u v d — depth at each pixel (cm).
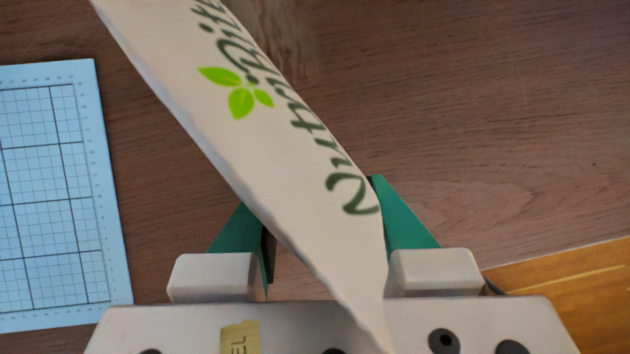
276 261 34.2
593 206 35.3
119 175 32.4
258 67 6.6
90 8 30.6
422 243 9.6
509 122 33.8
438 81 33.0
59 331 33.9
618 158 34.8
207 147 6.1
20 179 31.7
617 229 35.8
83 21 30.7
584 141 34.4
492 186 34.5
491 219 34.9
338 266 5.0
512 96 33.5
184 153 32.5
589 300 130.0
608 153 34.7
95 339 6.8
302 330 6.9
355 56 32.3
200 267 8.6
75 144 31.6
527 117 33.8
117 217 32.5
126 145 32.1
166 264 33.7
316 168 6.0
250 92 5.9
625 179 35.1
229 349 6.5
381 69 32.6
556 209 35.1
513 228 35.1
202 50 5.7
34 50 30.7
